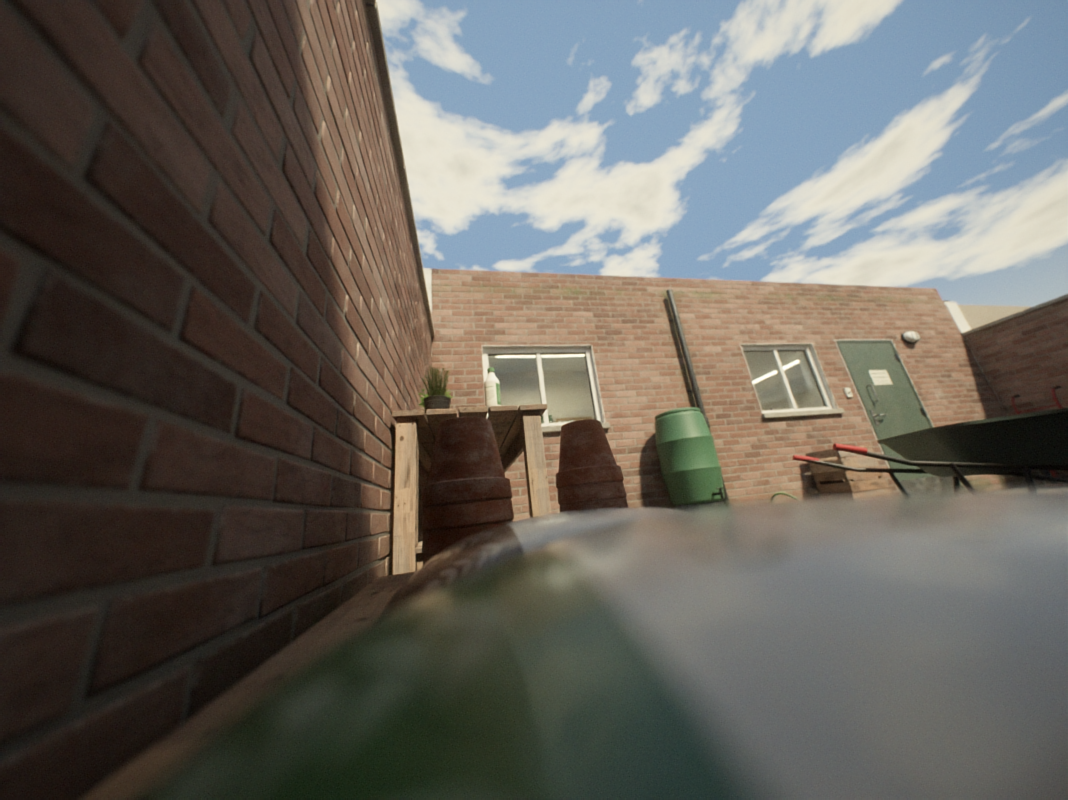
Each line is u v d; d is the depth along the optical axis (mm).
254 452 463
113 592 274
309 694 77
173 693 321
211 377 388
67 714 240
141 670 292
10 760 208
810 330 4529
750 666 53
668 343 4009
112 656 268
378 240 1250
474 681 63
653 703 50
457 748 50
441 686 64
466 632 80
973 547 75
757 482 3629
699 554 93
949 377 4740
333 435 751
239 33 467
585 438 835
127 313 295
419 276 2565
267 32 535
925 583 65
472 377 3406
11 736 208
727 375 4019
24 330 223
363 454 969
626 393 3680
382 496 1157
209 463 379
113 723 267
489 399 1459
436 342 3459
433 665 70
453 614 92
